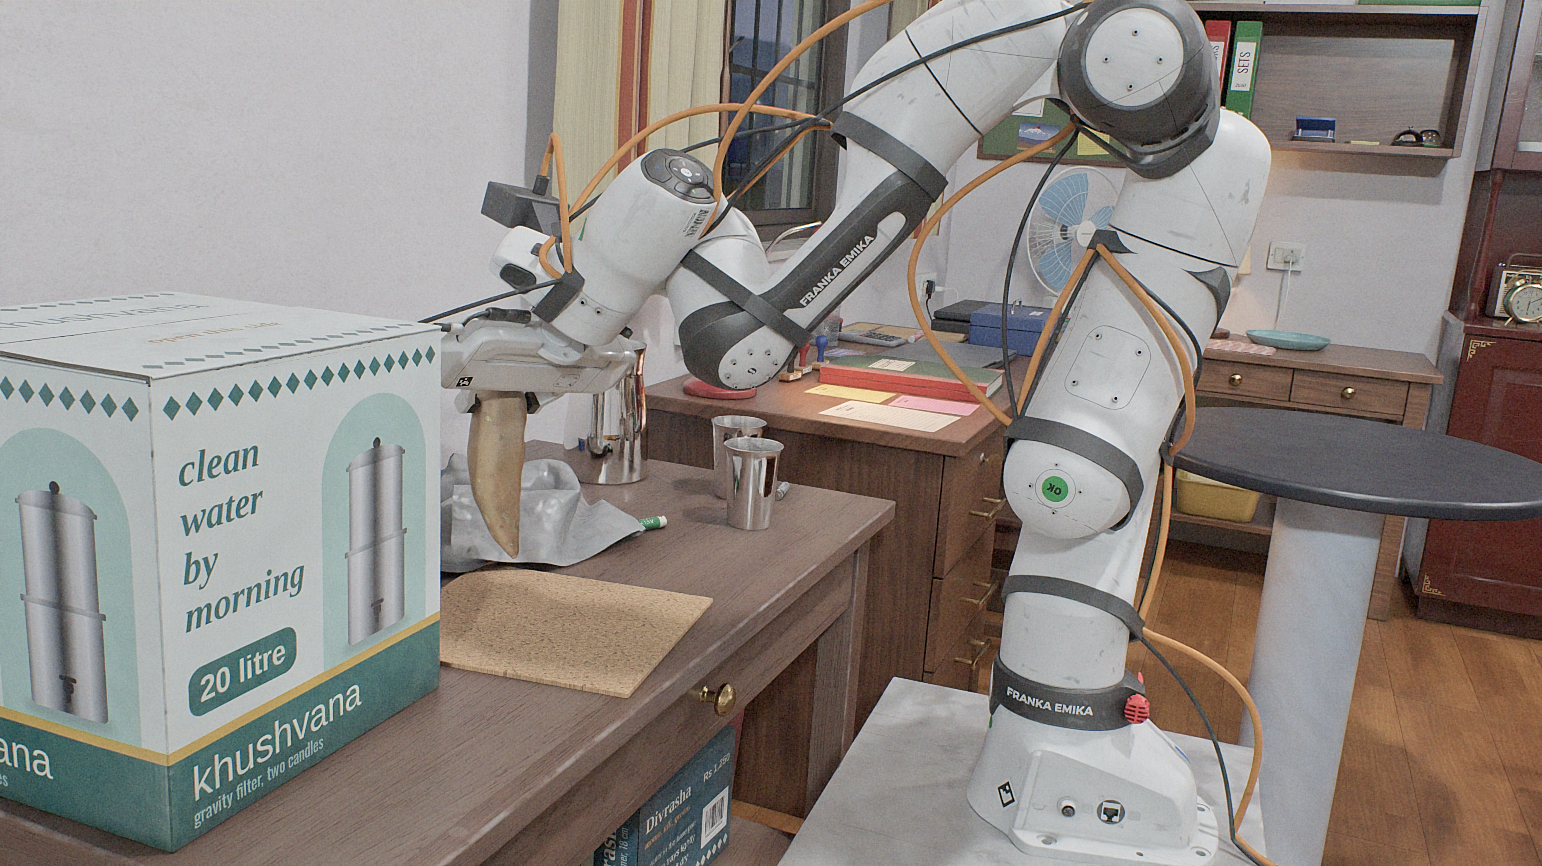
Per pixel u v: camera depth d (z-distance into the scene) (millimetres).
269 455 798
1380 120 3632
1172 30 858
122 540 731
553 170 1771
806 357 2675
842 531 1531
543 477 1437
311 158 1406
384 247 1544
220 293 1312
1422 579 3408
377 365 890
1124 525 1014
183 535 739
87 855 771
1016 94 970
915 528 2021
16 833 796
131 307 943
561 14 1726
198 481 744
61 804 796
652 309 2244
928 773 1163
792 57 941
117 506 727
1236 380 3448
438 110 1603
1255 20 3665
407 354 921
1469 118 3551
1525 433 3246
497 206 1114
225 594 779
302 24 1365
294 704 856
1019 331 2895
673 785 1556
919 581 2035
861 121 979
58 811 799
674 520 1531
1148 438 960
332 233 1455
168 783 757
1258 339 3613
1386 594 3420
